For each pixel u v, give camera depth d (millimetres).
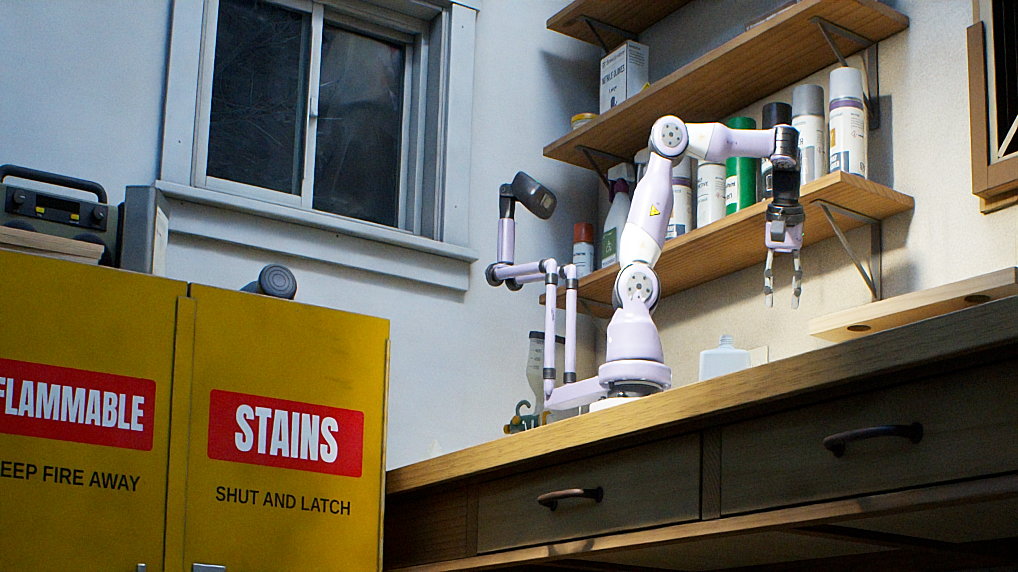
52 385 2228
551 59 3375
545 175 3348
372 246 3057
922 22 2537
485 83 3264
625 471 2076
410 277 3108
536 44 3352
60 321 2240
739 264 2914
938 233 2485
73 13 2712
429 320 3150
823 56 2708
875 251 2611
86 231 2533
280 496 2449
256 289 2636
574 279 2412
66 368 2242
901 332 1542
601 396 2263
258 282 2600
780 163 2310
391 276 3097
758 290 2904
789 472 1774
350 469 2527
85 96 2722
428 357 3144
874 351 1576
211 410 2383
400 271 3094
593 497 2123
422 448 3125
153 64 2806
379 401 2567
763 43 2669
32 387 2209
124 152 2765
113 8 2760
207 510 2371
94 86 2733
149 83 2800
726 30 3038
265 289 2590
